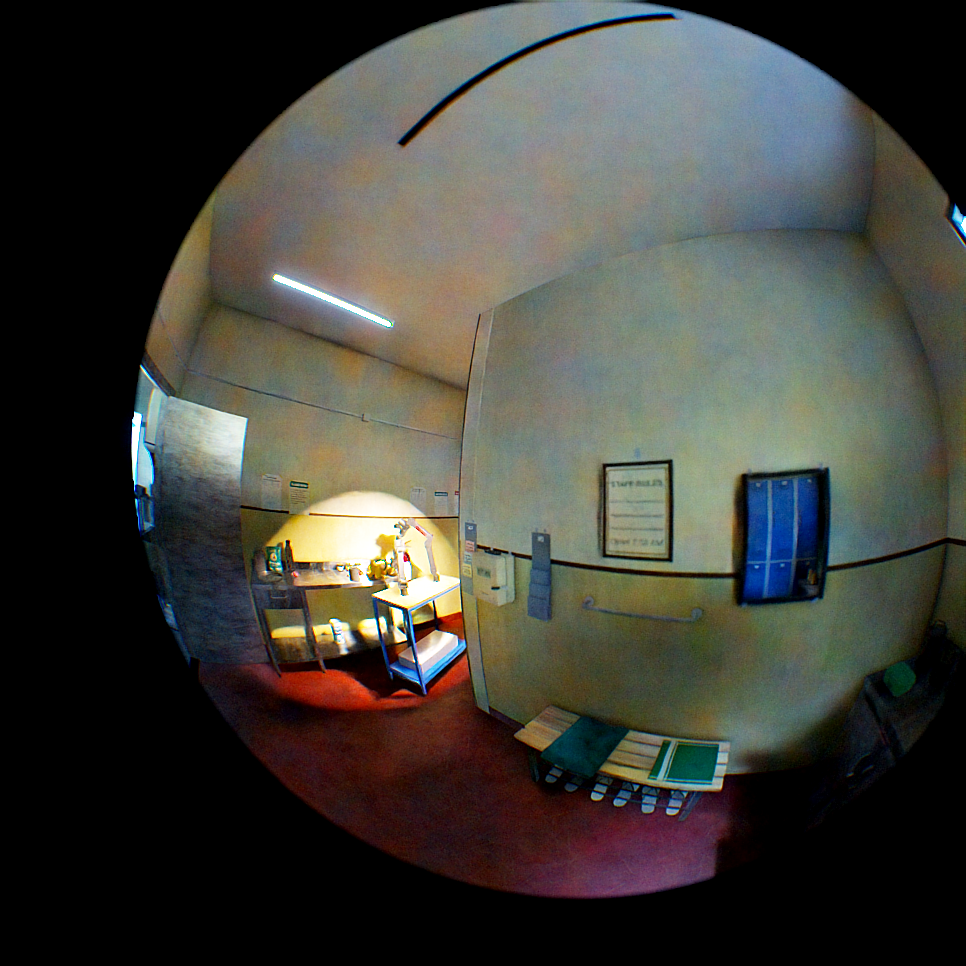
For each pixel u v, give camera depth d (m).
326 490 1.815
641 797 0.577
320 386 1.782
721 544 0.929
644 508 1.066
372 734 0.711
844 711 0.396
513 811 0.460
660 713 0.866
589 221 1.105
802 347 0.849
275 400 1.356
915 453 0.522
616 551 1.093
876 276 0.607
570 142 0.644
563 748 0.760
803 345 0.847
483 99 0.372
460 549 1.600
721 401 1.009
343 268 1.082
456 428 3.325
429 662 1.613
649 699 0.911
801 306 0.852
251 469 1.123
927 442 0.481
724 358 1.020
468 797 0.496
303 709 0.524
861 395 0.698
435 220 0.979
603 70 0.274
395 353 2.311
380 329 1.865
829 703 0.473
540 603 1.210
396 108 0.263
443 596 2.827
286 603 0.997
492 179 0.805
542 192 0.915
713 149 0.576
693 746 0.683
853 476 0.695
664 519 1.020
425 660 1.579
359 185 0.581
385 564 1.912
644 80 0.303
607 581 1.125
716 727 0.718
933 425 0.459
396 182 0.665
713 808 0.358
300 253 0.778
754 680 0.719
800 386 0.848
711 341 1.054
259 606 0.759
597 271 1.409
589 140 0.633
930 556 0.386
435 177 0.717
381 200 0.733
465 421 1.736
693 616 0.914
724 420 0.994
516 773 0.774
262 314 1.054
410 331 1.985
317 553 1.622
